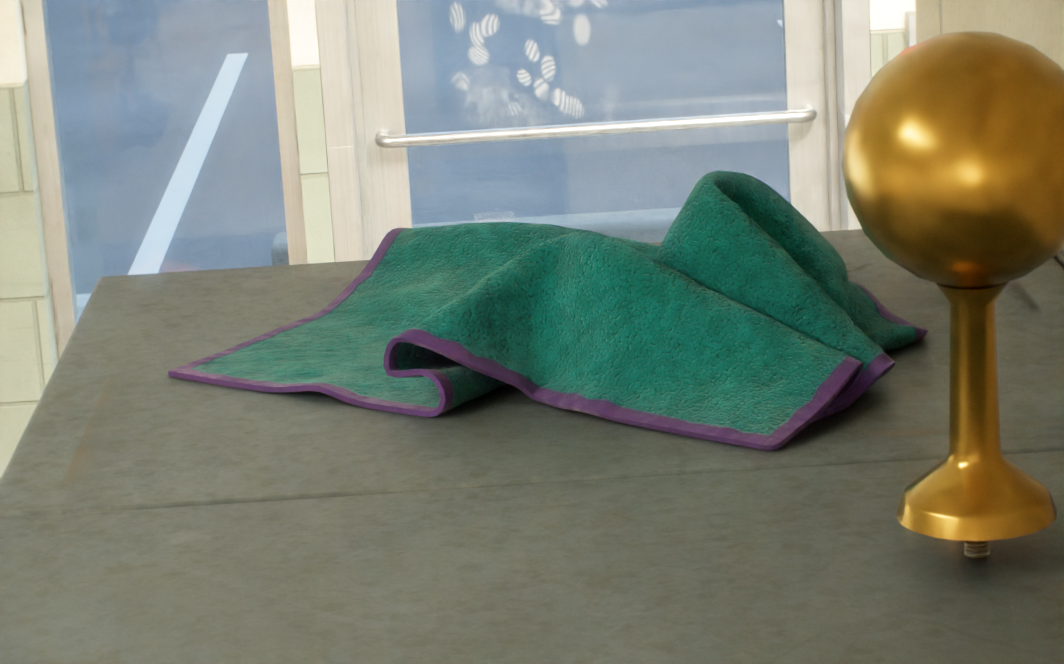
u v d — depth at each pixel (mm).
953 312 763
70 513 868
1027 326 1006
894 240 741
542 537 819
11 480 901
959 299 758
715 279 951
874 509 826
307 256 5356
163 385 997
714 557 794
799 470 865
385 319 1049
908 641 726
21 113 5272
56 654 752
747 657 722
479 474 879
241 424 945
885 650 721
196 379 998
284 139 5369
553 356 957
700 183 968
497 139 5400
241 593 788
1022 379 943
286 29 5315
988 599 751
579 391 936
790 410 899
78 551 831
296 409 959
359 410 953
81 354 1043
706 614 752
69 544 837
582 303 954
